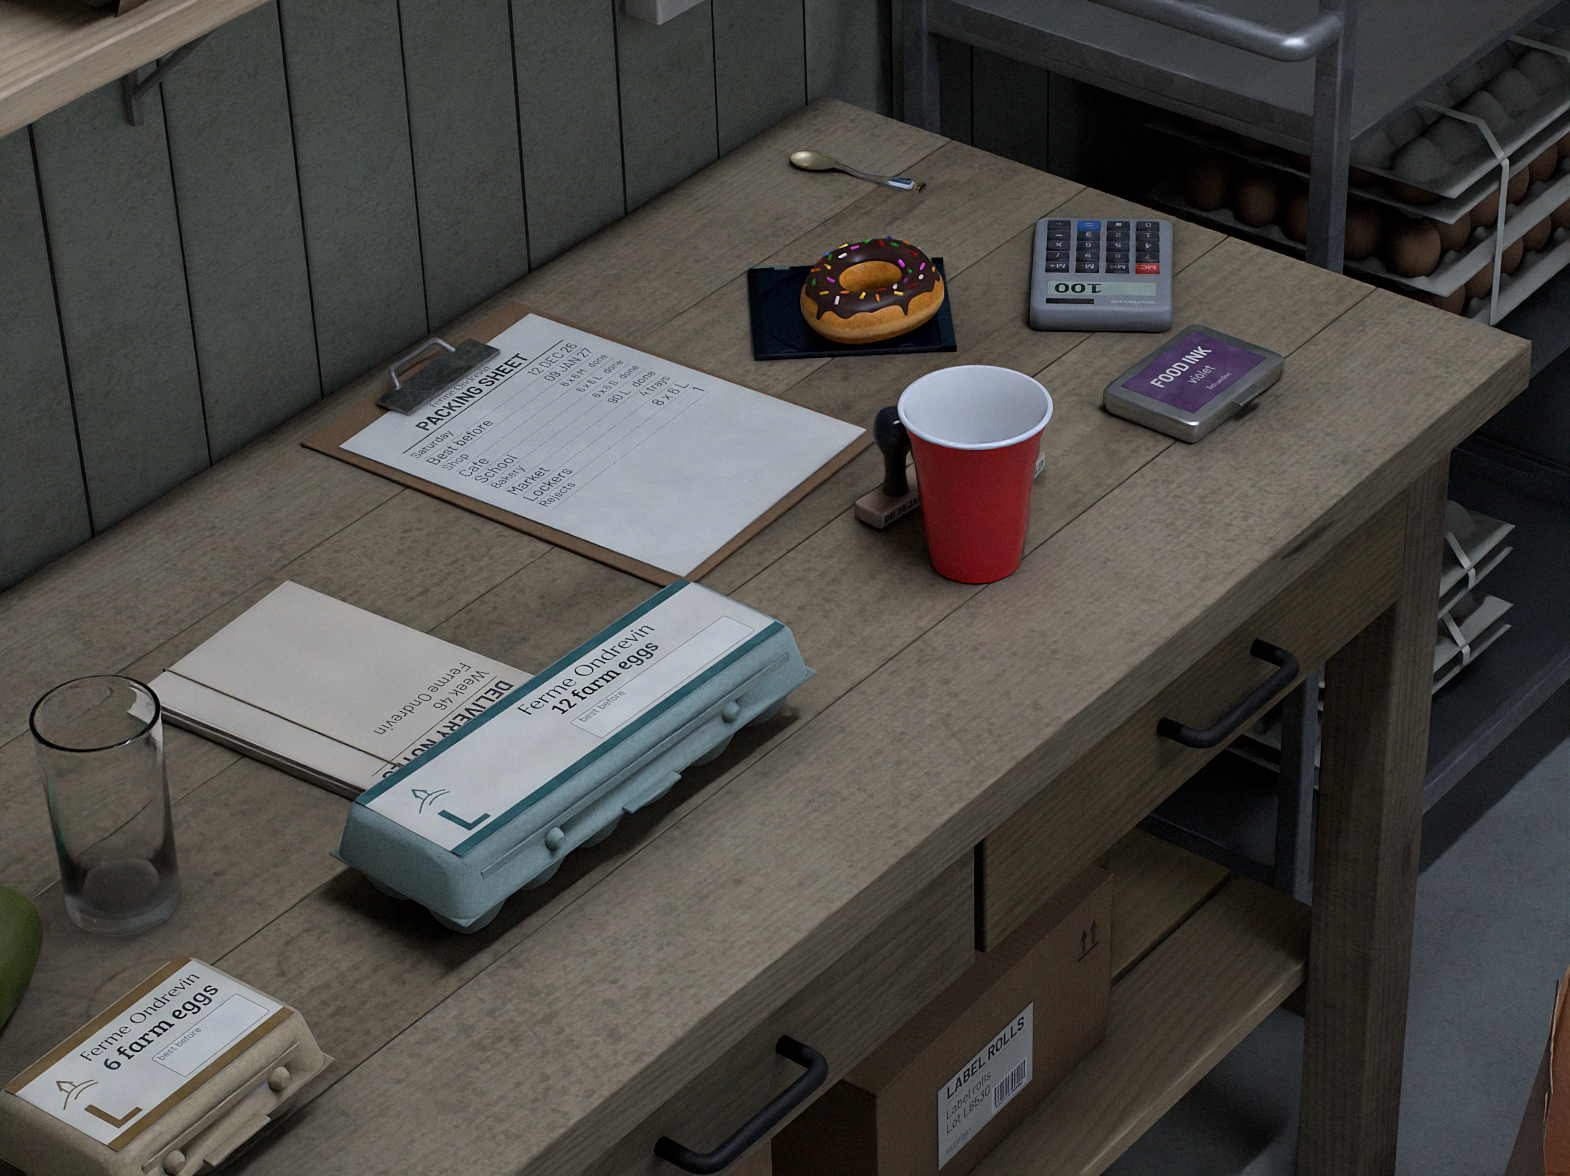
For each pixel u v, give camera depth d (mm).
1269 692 2612
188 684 2456
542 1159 2121
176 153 2566
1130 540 2582
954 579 2546
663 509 2618
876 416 2574
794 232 2928
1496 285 3299
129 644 2514
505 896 2238
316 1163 2114
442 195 2793
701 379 2752
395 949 2259
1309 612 2709
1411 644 2887
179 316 2620
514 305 2845
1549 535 3738
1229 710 2663
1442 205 3218
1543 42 3383
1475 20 3073
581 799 2271
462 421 2715
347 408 2741
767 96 3061
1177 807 3410
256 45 2590
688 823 2347
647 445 2684
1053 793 2505
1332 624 2745
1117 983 3081
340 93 2670
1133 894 3170
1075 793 2528
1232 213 3350
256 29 2585
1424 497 2817
